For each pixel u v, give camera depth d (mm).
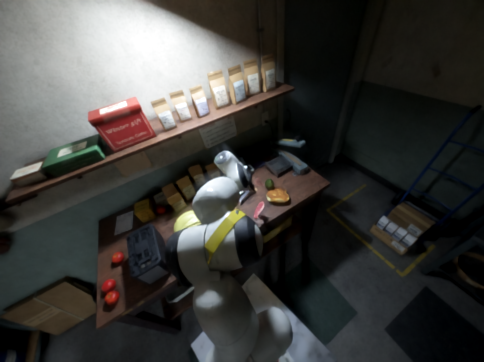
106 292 996
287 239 1834
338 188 2420
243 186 745
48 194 1122
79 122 1002
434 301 1505
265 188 1389
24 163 983
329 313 1537
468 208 1721
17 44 759
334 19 1466
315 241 1974
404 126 1874
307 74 1641
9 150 925
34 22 749
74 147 898
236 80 1077
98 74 933
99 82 952
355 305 1555
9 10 706
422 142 1802
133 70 993
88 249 1484
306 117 1959
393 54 1694
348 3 1449
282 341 473
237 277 1826
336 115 2211
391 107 1898
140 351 1527
